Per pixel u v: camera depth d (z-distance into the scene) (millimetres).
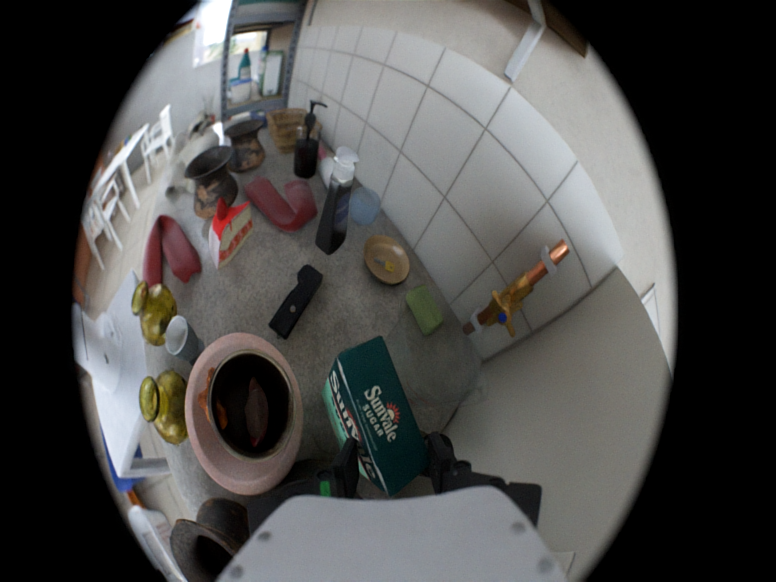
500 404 232
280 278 310
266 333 266
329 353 292
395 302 380
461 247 357
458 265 379
